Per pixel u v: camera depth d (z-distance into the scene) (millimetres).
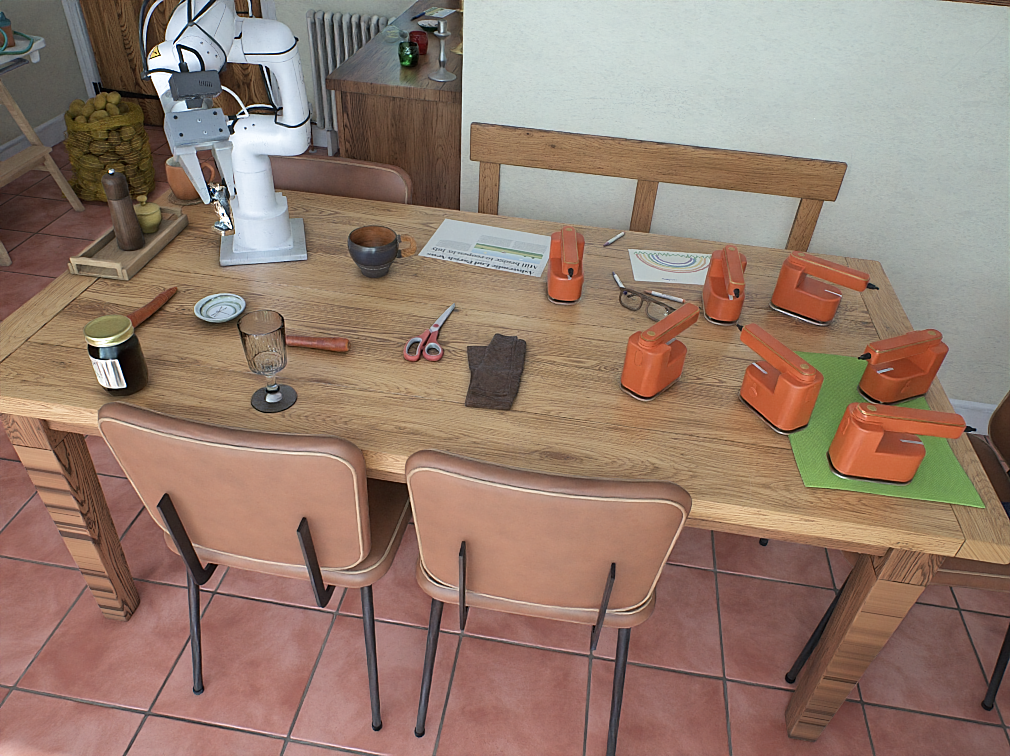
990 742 1665
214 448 1122
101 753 1543
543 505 1092
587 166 2148
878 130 1994
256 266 1644
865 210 2128
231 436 1120
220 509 1244
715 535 2097
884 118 1974
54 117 3983
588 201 2240
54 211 3401
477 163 2222
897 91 1930
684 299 1619
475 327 1503
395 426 1257
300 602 1852
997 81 1881
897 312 1639
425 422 1269
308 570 1280
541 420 1290
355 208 1896
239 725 1604
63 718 1595
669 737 1634
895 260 2204
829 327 1575
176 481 1213
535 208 2280
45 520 2010
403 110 2380
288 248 1683
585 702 1688
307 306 1530
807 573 2009
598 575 1218
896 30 1848
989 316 2265
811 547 2081
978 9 1795
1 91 3036
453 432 1253
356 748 1579
